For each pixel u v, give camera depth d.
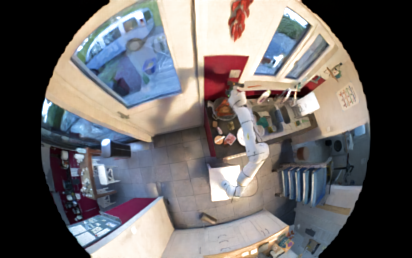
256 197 1.706
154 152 1.871
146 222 0.895
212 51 0.491
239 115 0.530
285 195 1.403
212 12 0.225
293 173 1.335
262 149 0.449
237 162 1.851
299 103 1.039
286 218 1.532
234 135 1.017
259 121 1.240
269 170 1.814
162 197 1.650
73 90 0.240
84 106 0.425
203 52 0.490
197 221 1.607
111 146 1.256
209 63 0.586
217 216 1.635
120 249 0.264
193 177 1.793
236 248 0.785
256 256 0.654
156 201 1.438
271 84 0.944
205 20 0.272
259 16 0.213
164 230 1.178
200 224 1.591
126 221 0.692
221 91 0.962
